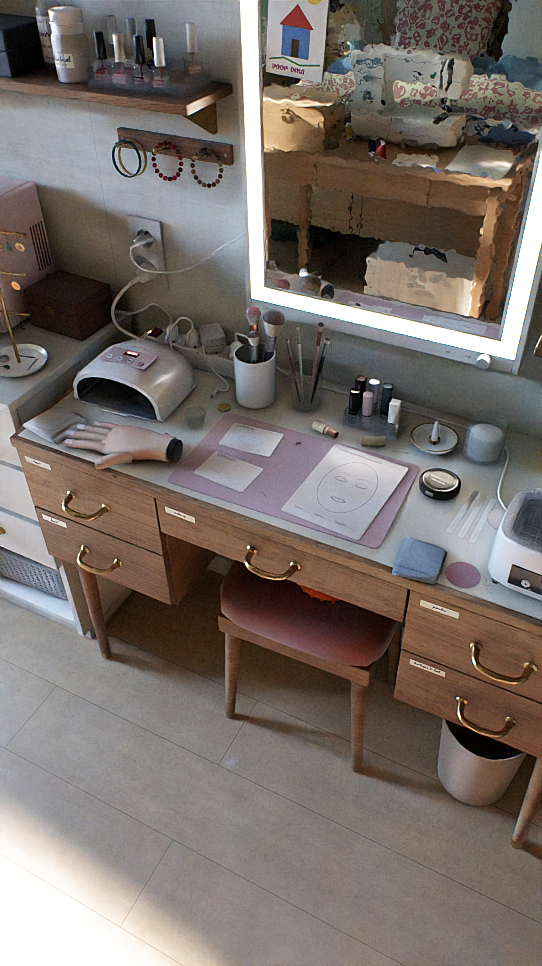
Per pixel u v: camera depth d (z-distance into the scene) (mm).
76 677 1934
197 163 1425
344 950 1460
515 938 1472
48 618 2072
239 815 1661
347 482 1330
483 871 1566
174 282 1627
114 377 1445
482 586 1151
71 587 1847
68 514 1523
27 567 1962
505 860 1582
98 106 1450
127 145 1457
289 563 1285
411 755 1762
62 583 1936
